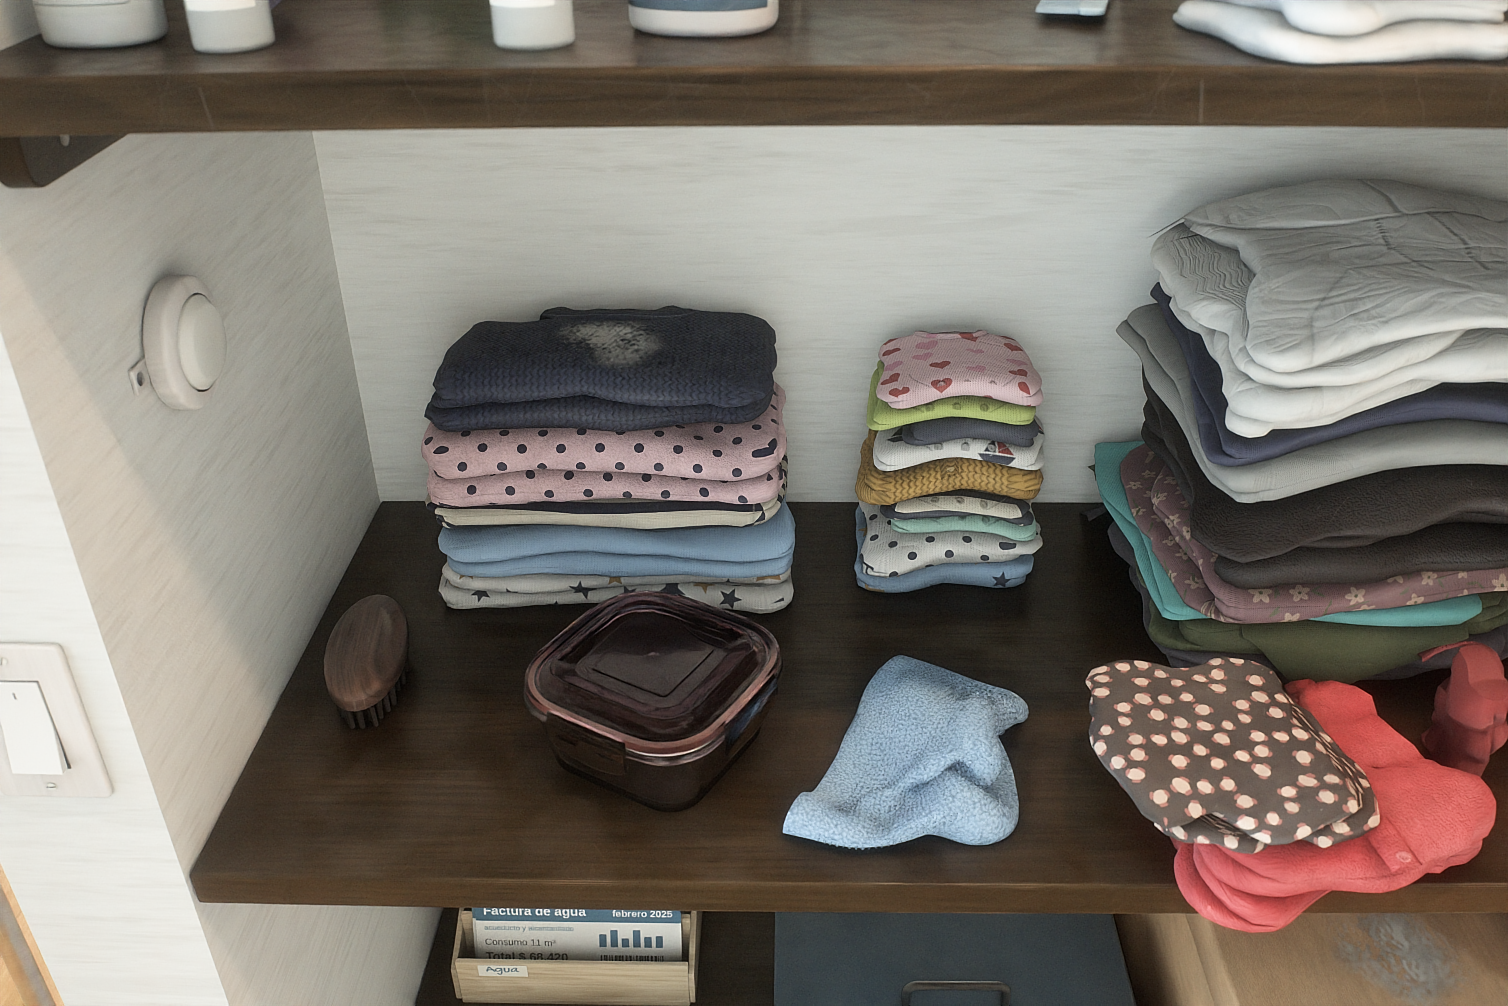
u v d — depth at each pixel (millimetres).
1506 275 826
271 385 972
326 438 1089
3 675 738
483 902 834
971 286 1108
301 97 572
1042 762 912
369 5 699
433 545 1161
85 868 827
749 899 827
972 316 1122
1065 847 843
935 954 1225
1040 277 1102
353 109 574
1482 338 796
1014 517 1052
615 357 989
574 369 978
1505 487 828
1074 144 1043
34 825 808
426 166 1064
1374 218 914
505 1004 1335
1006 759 908
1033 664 1006
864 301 1117
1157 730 796
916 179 1061
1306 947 1062
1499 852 832
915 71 561
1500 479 832
